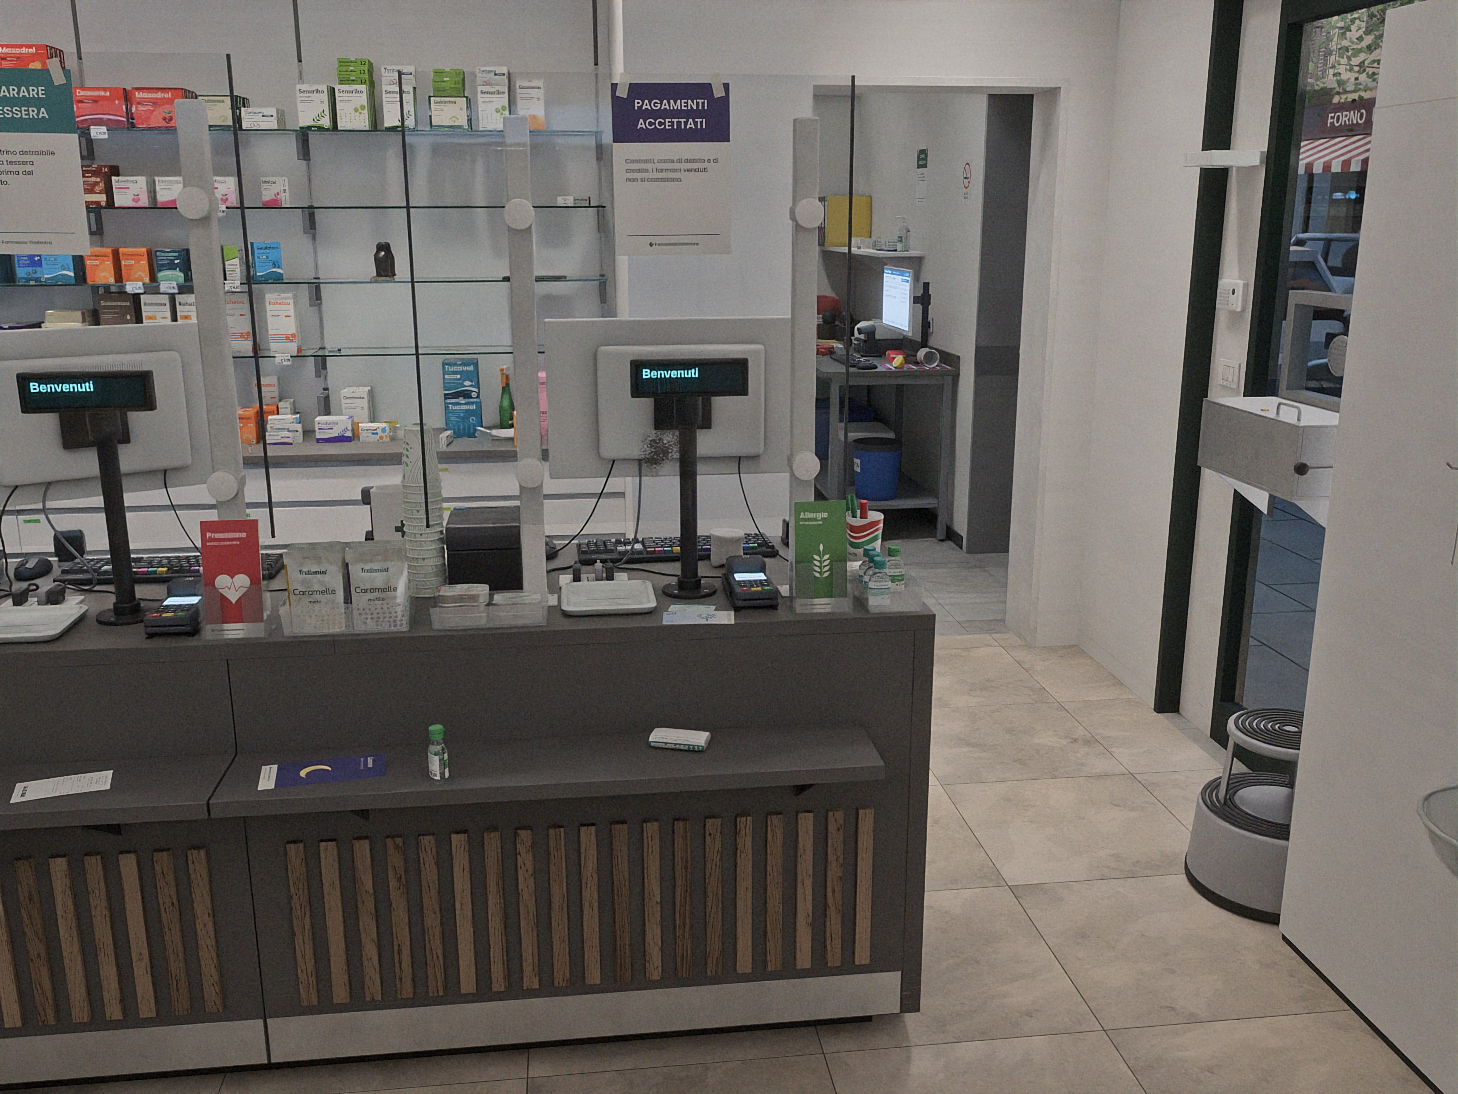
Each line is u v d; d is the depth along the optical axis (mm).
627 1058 2593
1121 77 4498
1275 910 3058
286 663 2281
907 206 7339
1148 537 4408
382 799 2153
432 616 2405
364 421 4370
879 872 2533
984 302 6122
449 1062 2582
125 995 2399
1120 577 4645
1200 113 3953
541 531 2437
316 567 2288
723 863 2485
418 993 2473
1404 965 2556
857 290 8663
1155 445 4332
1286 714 3233
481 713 2349
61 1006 2389
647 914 2478
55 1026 2397
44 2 4071
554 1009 2516
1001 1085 2509
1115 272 4601
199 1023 2432
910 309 6397
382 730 2333
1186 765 3960
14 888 2321
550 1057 2596
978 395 6232
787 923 2535
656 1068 2562
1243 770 3923
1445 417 2382
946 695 4542
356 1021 2469
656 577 2659
